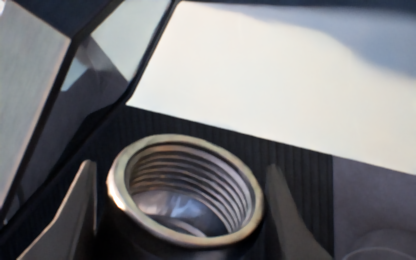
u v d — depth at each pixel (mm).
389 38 415
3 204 311
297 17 431
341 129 446
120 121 1970
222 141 1868
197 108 480
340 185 1788
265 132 467
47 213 2194
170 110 489
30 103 285
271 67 449
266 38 444
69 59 277
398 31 411
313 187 1814
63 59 272
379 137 438
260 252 1945
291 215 272
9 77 283
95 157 2043
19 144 295
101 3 279
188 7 456
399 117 429
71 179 2110
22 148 295
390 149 438
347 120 442
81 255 269
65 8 273
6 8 271
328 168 1780
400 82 421
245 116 468
